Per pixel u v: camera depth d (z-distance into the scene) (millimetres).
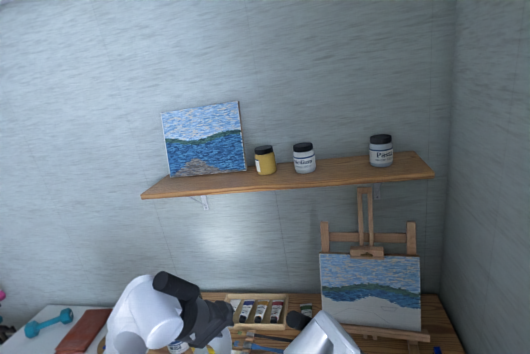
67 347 1275
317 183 840
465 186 832
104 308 1515
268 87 972
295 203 1109
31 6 1024
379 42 863
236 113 998
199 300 597
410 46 852
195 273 1335
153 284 505
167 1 933
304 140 1015
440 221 1027
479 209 759
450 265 996
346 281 935
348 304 942
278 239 1182
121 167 1200
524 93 548
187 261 1318
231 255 1257
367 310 925
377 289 906
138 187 1220
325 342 554
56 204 1346
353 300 935
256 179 932
